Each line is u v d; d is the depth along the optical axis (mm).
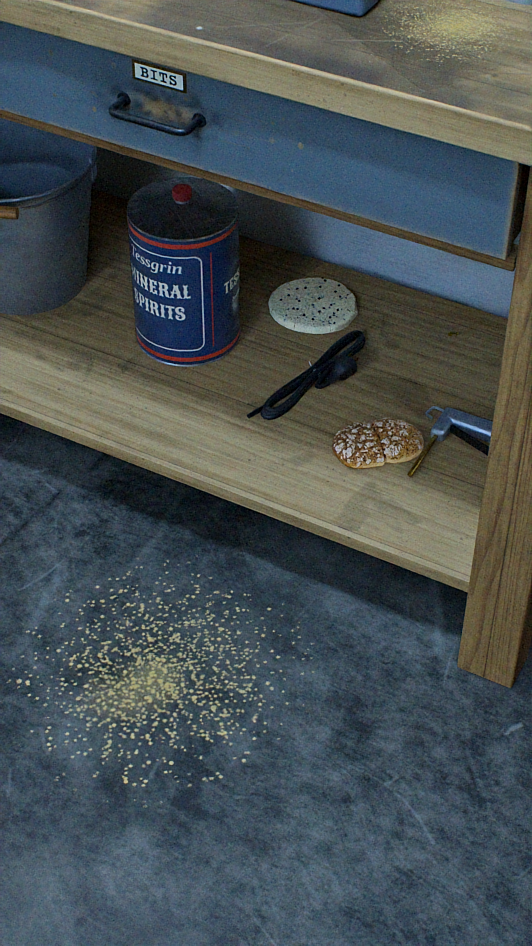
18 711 1939
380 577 2113
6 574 2114
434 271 2339
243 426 2106
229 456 2061
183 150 1627
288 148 1555
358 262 2403
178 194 2067
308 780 1863
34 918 1723
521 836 1805
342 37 1505
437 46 1491
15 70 1673
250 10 1547
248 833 1807
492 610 1886
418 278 2363
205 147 1609
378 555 1945
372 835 1805
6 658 2003
